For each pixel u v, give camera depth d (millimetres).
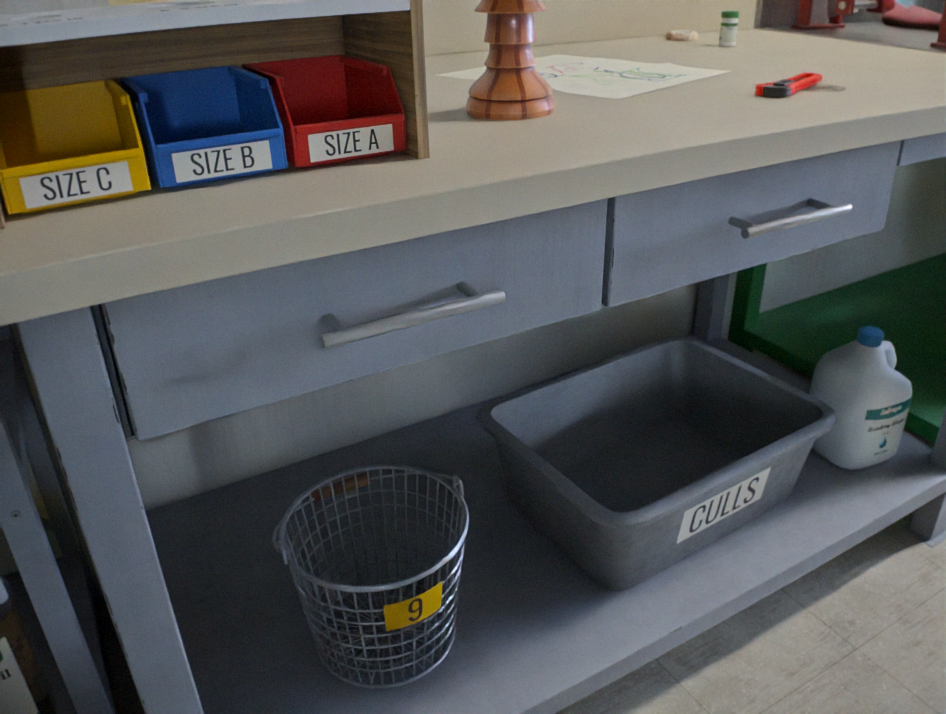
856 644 1314
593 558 1200
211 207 584
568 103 928
